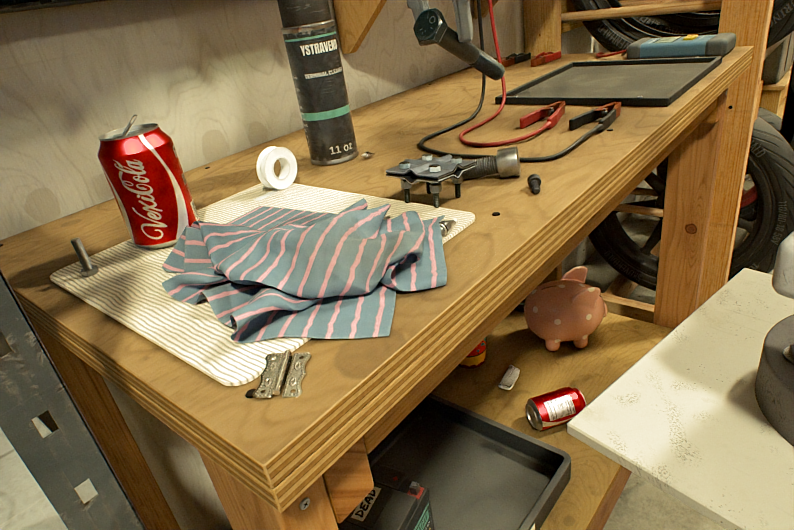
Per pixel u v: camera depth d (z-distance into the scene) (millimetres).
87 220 645
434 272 391
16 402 262
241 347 348
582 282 1285
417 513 835
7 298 250
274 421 287
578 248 2062
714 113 1016
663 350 517
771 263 1515
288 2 617
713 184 1125
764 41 1121
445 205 522
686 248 1202
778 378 405
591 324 1245
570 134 670
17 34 604
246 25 816
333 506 360
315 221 513
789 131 1761
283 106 897
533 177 520
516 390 1198
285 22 633
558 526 897
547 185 530
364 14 896
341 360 326
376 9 879
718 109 1017
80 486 360
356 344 338
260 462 263
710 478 388
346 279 368
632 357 1239
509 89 969
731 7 1126
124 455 700
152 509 748
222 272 404
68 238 597
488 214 488
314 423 282
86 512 300
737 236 2173
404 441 1105
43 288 486
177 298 418
